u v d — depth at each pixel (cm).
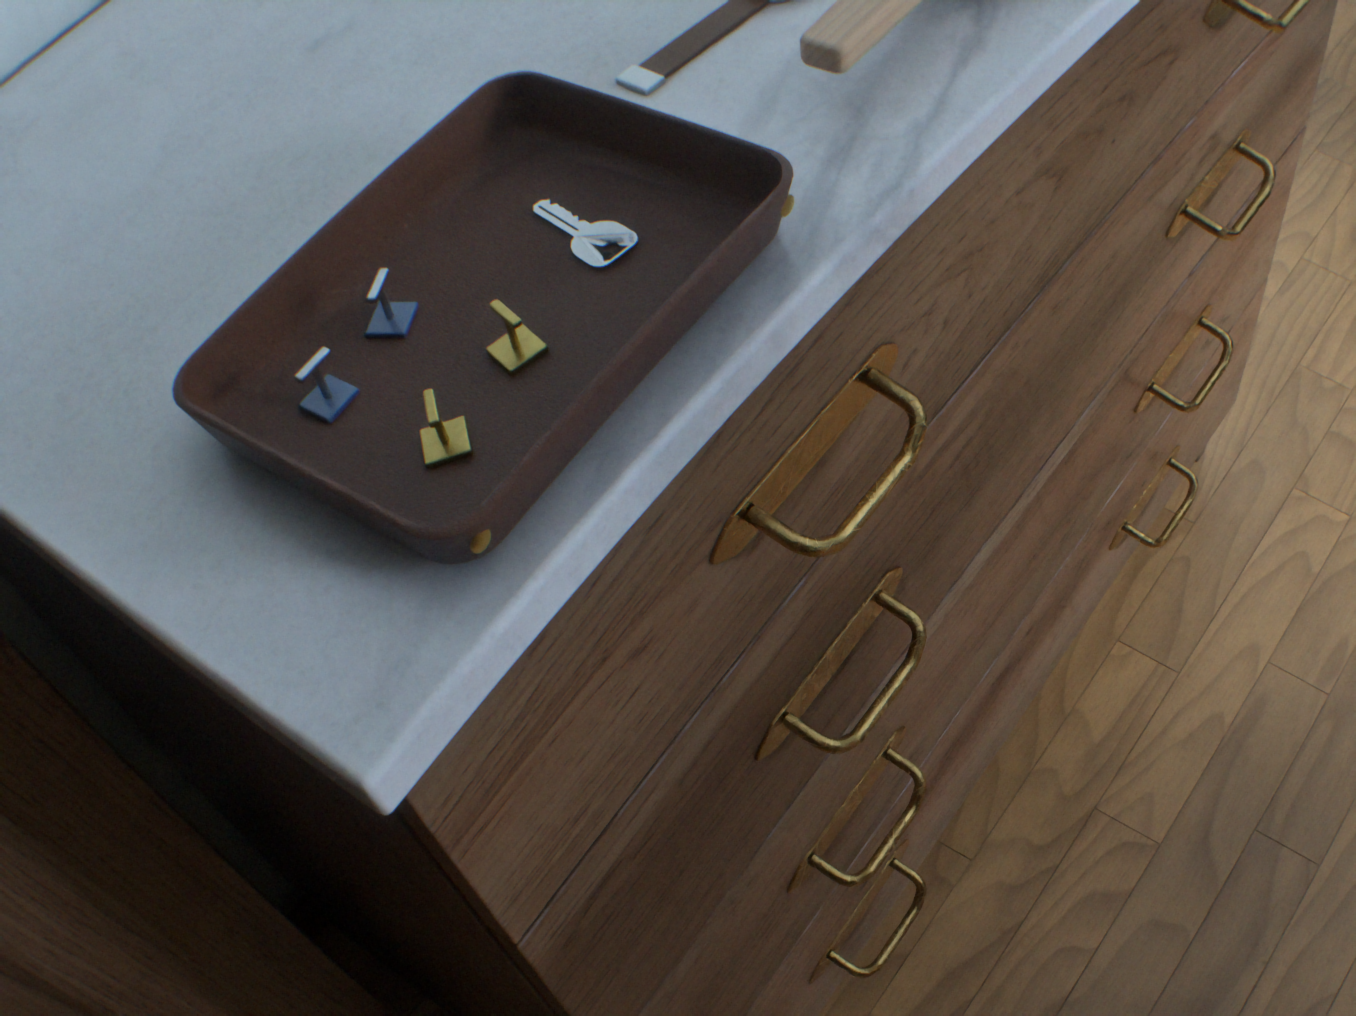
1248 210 94.5
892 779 99.3
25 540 46.1
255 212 52.1
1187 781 136.4
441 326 48.5
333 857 75.2
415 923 75.9
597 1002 70.2
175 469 46.0
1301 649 143.3
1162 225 89.8
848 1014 125.3
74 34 59.2
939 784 112.4
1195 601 145.5
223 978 78.2
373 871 68.0
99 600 45.2
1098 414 99.5
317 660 42.6
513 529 45.0
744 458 55.7
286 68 56.7
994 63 56.4
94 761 60.5
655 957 74.6
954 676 100.4
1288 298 165.6
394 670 42.5
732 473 55.4
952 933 129.0
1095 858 132.6
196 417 43.5
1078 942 128.9
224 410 46.2
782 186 48.2
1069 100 65.3
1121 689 140.6
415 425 46.4
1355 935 129.8
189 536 44.7
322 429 46.3
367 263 49.6
